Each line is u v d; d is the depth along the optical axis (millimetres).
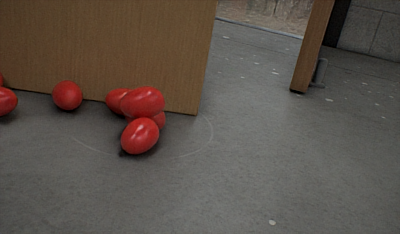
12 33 626
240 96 849
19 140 515
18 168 456
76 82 665
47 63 649
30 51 640
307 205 489
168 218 418
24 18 616
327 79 1135
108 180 465
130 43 637
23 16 615
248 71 1063
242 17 2149
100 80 664
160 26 626
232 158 572
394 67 1511
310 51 893
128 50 642
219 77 959
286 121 754
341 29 1665
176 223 412
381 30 1615
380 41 1630
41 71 655
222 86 894
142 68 656
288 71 1144
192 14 618
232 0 3037
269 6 3108
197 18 621
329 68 1284
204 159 554
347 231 452
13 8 609
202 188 484
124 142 511
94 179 462
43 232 367
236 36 1548
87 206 413
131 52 644
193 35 633
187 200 454
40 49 639
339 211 489
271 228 432
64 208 404
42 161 478
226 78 962
